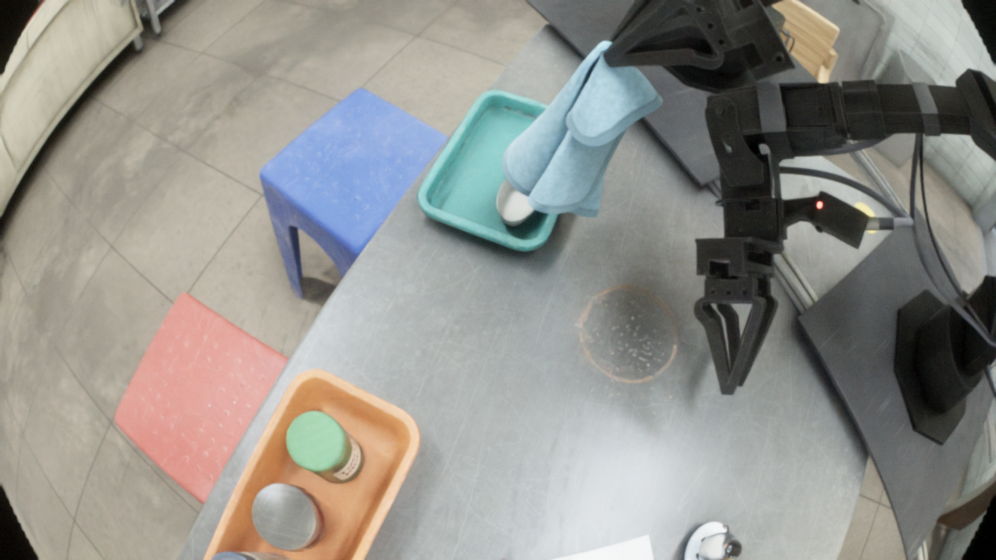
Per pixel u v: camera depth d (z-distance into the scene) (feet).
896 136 5.219
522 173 1.363
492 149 1.940
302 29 5.784
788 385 1.601
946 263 1.821
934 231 5.165
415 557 1.310
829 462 1.473
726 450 1.494
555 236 1.800
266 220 4.491
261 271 4.262
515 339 1.625
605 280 1.737
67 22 3.695
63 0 3.178
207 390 2.295
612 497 1.421
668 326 1.676
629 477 1.450
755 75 0.734
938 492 1.293
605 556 1.332
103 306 3.960
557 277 1.730
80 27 4.076
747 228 1.240
